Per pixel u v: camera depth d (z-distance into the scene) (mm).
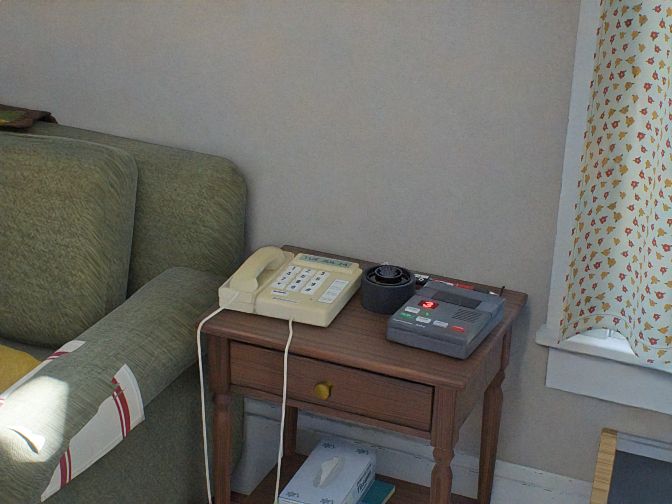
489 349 2432
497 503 2850
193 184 2711
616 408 2687
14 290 2678
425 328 2390
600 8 2267
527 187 2592
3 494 2167
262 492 2814
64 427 2251
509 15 2484
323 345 2417
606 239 2514
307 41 2658
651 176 2420
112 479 2477
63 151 2654
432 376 2334
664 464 2653
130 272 2813
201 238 2728
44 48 2899
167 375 2542
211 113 2799
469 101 2574
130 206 2695
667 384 2607
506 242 2649
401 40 2582
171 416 2653
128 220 2695
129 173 2677
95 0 2808
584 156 2382
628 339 2547
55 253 2661
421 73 2591
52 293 2663
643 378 2622
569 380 2684
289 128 2742
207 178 2707
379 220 2739
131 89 2852
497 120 2566
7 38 2926
